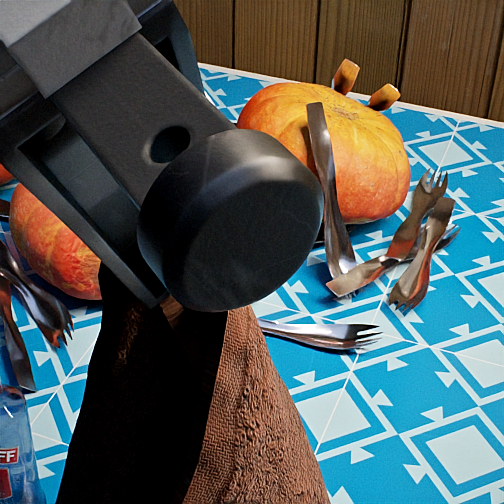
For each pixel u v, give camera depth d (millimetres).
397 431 728
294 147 857
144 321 193
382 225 945
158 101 72
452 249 916
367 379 773
